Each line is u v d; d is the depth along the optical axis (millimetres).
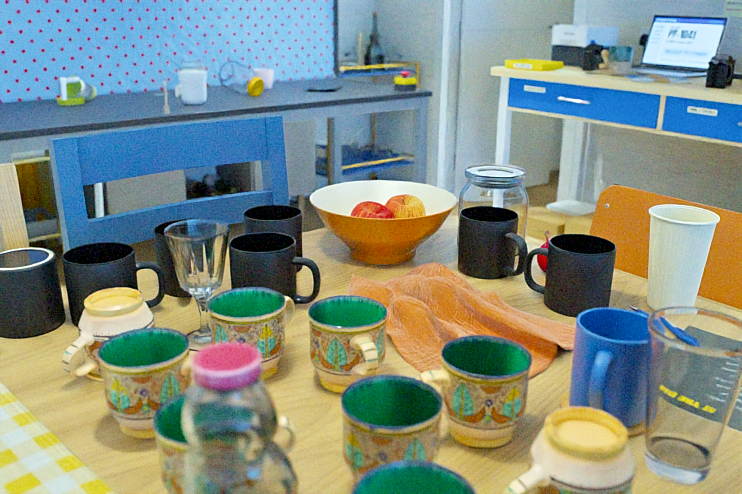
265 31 3361
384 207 1139
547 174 4748
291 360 835
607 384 680
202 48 3191
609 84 2494
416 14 4121
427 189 1242
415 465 515
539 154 4644
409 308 900
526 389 661
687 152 3007
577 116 2662
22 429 665
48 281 883
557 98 2716
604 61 2724
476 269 1082
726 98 2182
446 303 938
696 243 921
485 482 624
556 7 4374
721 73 2267
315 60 3574
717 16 2676
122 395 654
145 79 3068
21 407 701
